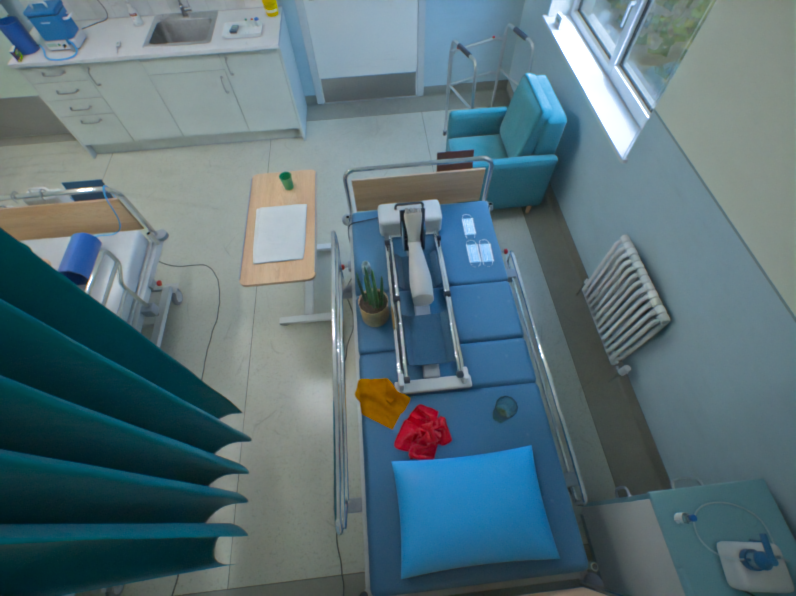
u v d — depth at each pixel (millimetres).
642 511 1586
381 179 2357
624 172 2317
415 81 3988
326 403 2534
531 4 3349
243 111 3478
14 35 2876
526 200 3080
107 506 1221
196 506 1678
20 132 3860
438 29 3591
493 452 1755
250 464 2359
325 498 2261
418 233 2121
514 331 2047
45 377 1043
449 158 2372
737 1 1521
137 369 1424
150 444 1256
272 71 3211
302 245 2157
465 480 1593
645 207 2164
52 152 3786
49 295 1004
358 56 3723
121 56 2963
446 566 1486
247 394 2572
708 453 1890
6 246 850
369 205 2533
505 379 1920
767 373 1548
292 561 2113
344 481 1548
